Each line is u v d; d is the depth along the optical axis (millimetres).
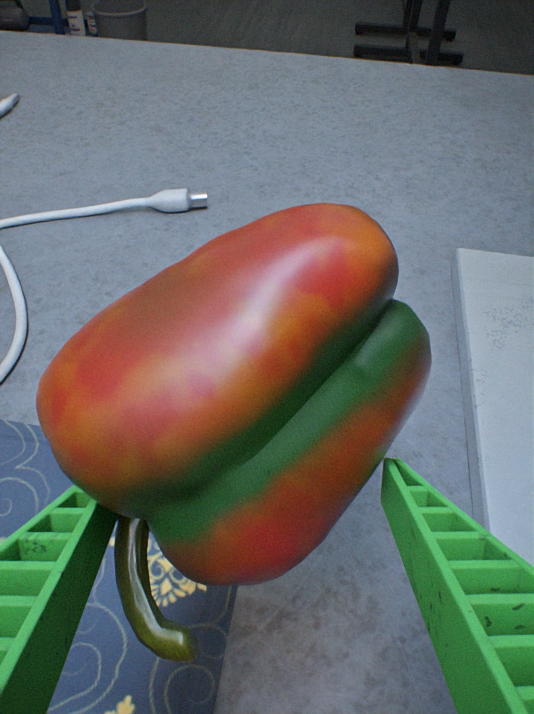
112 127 505
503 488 246
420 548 111
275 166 463
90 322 126
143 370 108
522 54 3030
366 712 201
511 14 3519
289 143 491
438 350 325
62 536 109
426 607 107
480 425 269
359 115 533
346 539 246
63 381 115
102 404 108
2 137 489
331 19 3346
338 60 629
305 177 453
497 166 473
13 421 283
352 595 229
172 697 200
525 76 612
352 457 120
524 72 2852
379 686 207
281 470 114
